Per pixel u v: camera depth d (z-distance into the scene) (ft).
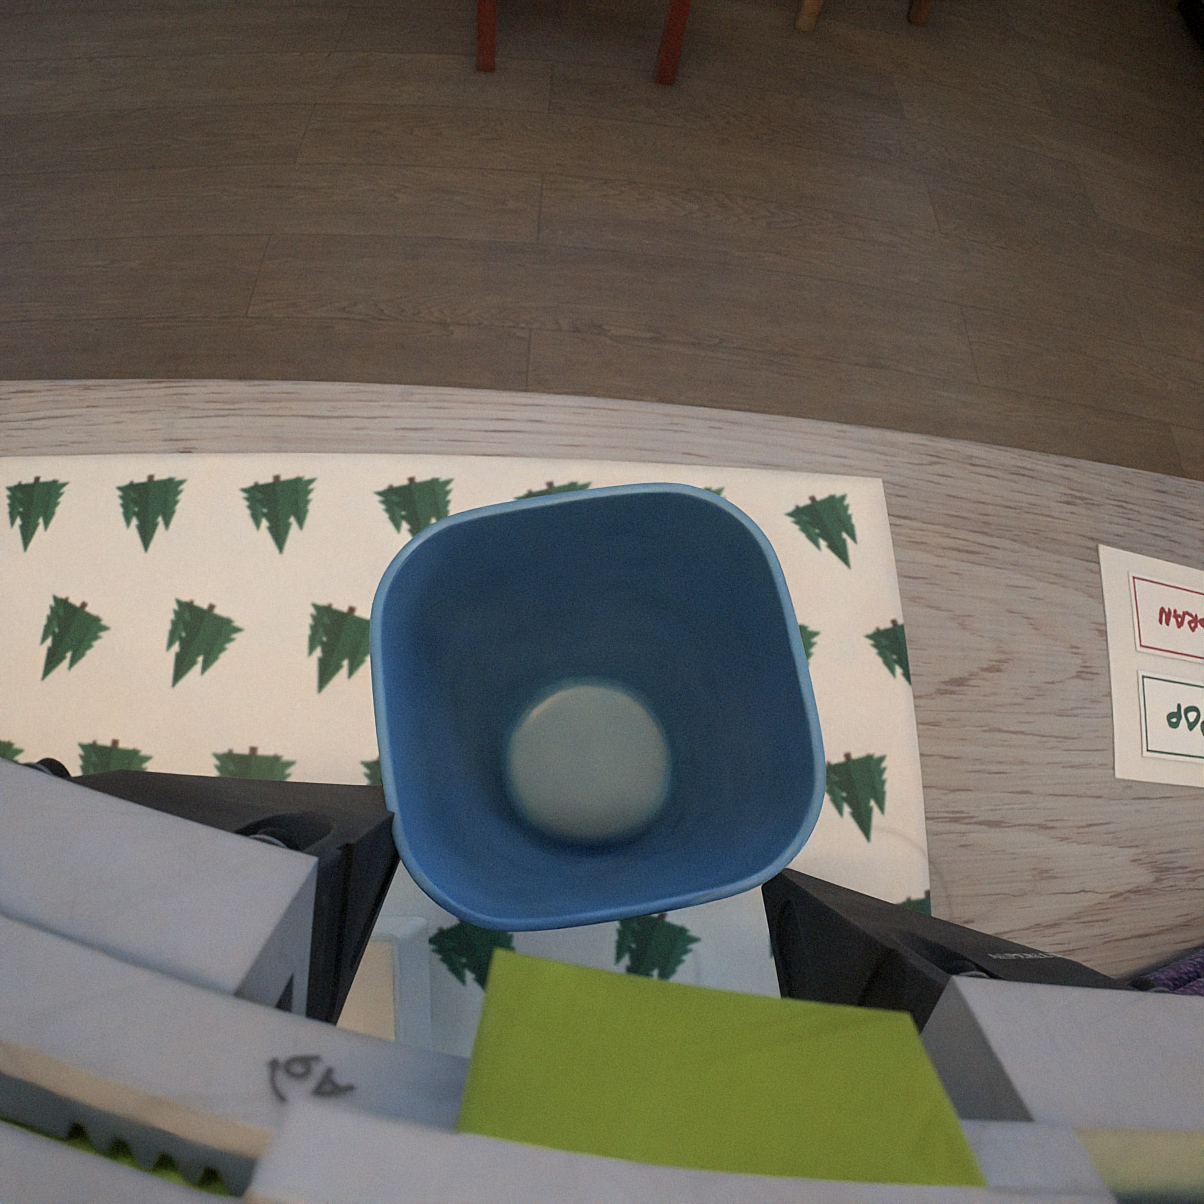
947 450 1.001
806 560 0.923
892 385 4.000
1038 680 0.910
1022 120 5.052
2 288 3.653
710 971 0.767
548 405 0.953
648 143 4.404
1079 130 5.136
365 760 0.798
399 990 0.527
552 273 3.985
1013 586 0.947
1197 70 5.821
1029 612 0.938
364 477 0.897
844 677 0.882
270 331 3.706
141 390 0.905
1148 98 5.494
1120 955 0.810
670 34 4.262
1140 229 4.823
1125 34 5.832
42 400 0.887
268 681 0.812
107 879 0.186
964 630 0.919
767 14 5.078
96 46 4.345
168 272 3.771
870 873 0.815
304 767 0.789
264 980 0.187
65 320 3.622
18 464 0.855
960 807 0.849
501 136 4.301
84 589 0.818
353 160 4.135
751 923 0.786
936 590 0.932
